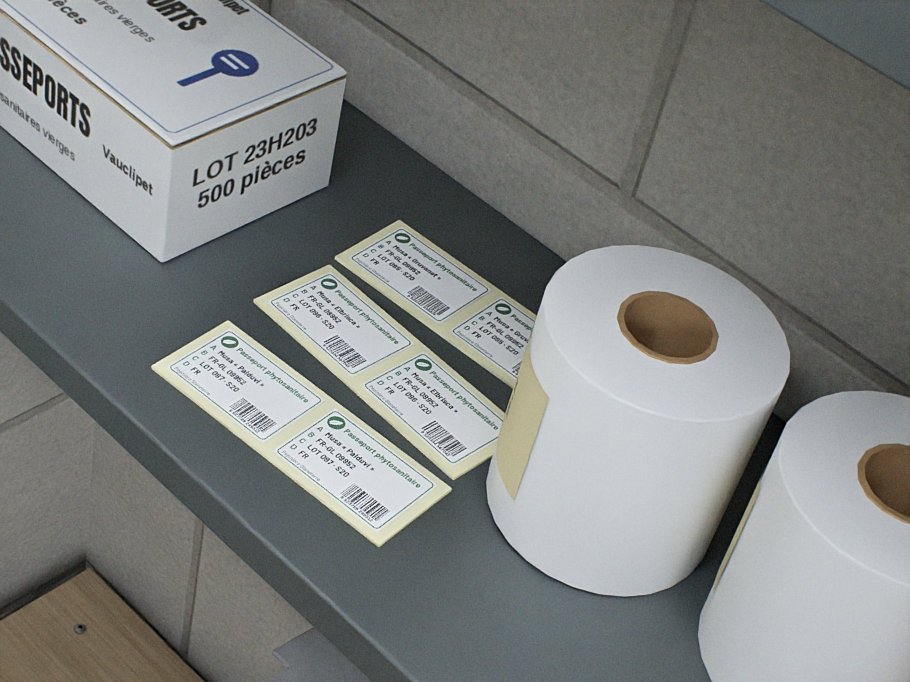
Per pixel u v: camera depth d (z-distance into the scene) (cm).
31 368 118.5
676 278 67.5
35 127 82.1
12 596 134.1
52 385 121.5
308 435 72.1
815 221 73.0
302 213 83.6
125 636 129.7
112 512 132.2
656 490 64.3
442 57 85.3
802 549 59.6
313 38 91.8
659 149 77.6
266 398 73.3
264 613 121.5
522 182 84.9
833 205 72.0
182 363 74.0
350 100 91.7
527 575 68.8
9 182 81.4
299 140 81.2
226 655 128.3
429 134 88.3
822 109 70.5
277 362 75.2
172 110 76.0
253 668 126.1
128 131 76.4
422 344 77.7
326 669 98.4
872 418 63.5
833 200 71.9
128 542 132.3
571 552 67.5
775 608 61.7
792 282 75.3
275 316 77.4
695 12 73.0
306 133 81.3
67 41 78.5
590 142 80.5
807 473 60.7
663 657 66.9
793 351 76.8
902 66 38.6
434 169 88.2
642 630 67.7
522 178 84.7
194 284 78.3
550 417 64.7
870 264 71.9
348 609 66.0
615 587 68.3
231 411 72.4
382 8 87.0
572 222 83.5
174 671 128.2
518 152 84.2
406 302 79.7
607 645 66.9
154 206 77.4
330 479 70.5
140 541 130.8
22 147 83.6
